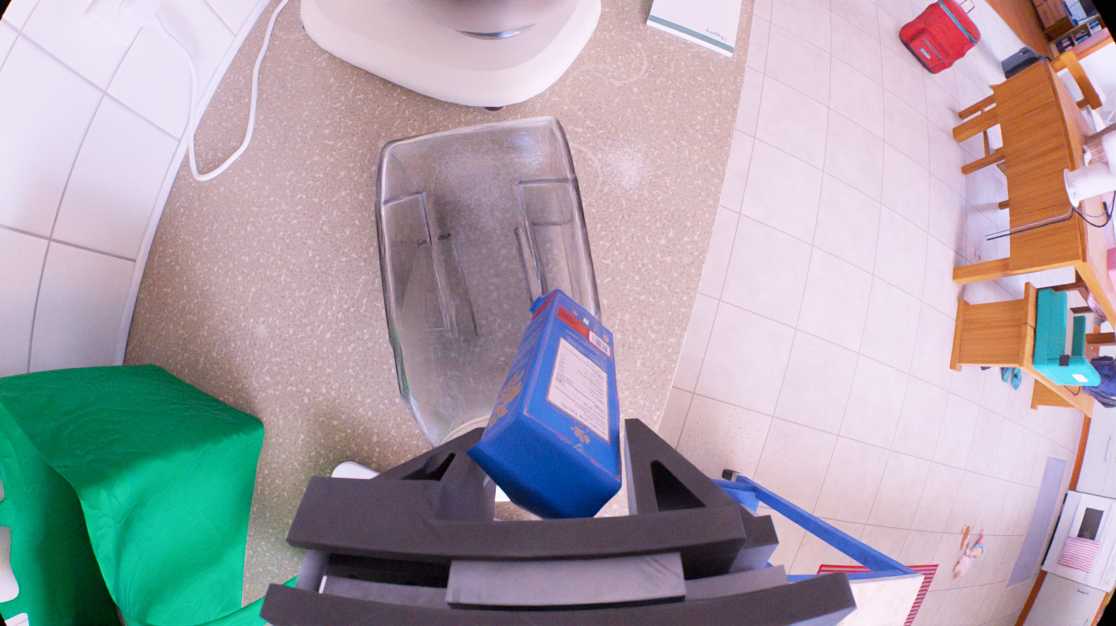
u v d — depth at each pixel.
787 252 1.373
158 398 0.292
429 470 0.106
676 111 0.427
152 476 0.213
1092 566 0.840
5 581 0.117
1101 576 0.680
